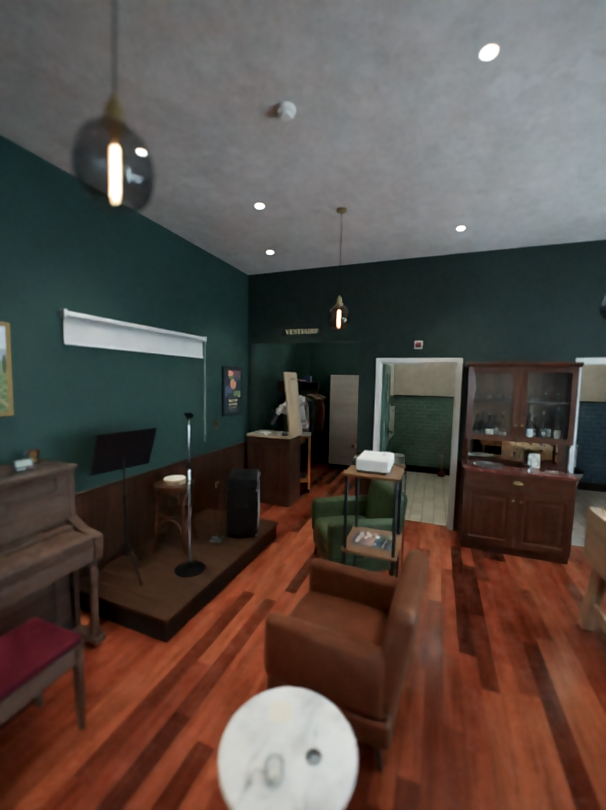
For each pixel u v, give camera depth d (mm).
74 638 1643
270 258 4214
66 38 1467
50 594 2167
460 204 2830
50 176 2362
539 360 3695
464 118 1895
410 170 2388
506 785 1483
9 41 1477
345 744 1239
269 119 1940
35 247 2301
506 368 3559
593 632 2434
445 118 1900
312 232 3445
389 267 4196
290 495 4830
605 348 3476
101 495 2856
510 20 1359
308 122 1958
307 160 2305
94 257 2706
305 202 2860
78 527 2189
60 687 1922
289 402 4705
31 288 2292
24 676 1424
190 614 2507
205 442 4165
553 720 1781
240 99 1800
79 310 2615
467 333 3934
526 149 2132
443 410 6536
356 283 4356
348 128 1998
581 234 3320
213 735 1685
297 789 1094
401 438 6856
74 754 1574
